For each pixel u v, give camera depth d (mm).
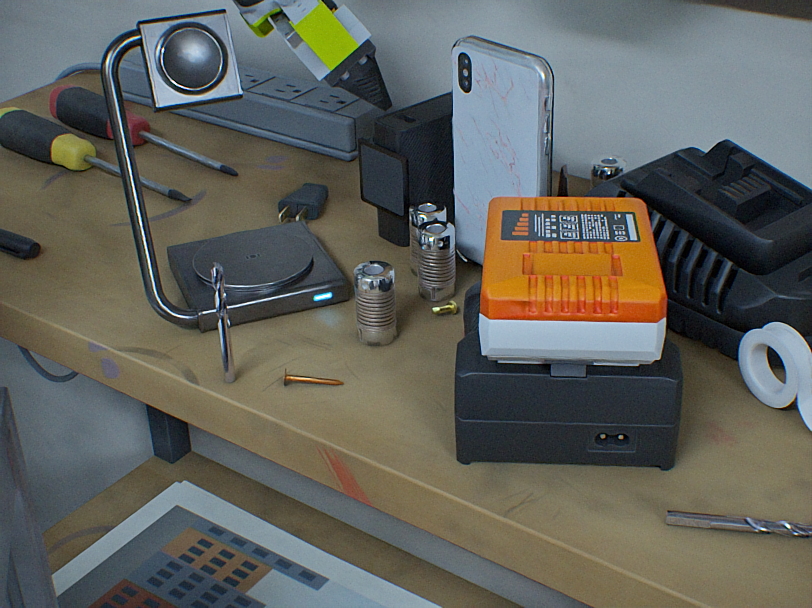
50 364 1459
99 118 963
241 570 1184
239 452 1302
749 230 651
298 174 910
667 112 829
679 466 601
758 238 647
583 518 570
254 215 853
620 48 829
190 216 855
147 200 879
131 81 1034
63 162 920
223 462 1329
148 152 954
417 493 600
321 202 850
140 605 1147
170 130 991
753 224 691
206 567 1189
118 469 1469
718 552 547
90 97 979
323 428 637
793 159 789
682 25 795
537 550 566
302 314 736
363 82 754
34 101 1057
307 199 846
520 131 701
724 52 786
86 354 727
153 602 1150
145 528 1240
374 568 1184
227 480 1307
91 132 975
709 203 667
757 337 633
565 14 843
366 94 762
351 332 717
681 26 796
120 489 1299
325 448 628
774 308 651
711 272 683
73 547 1223
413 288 759
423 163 787
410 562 1190
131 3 1101
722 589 527
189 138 975
